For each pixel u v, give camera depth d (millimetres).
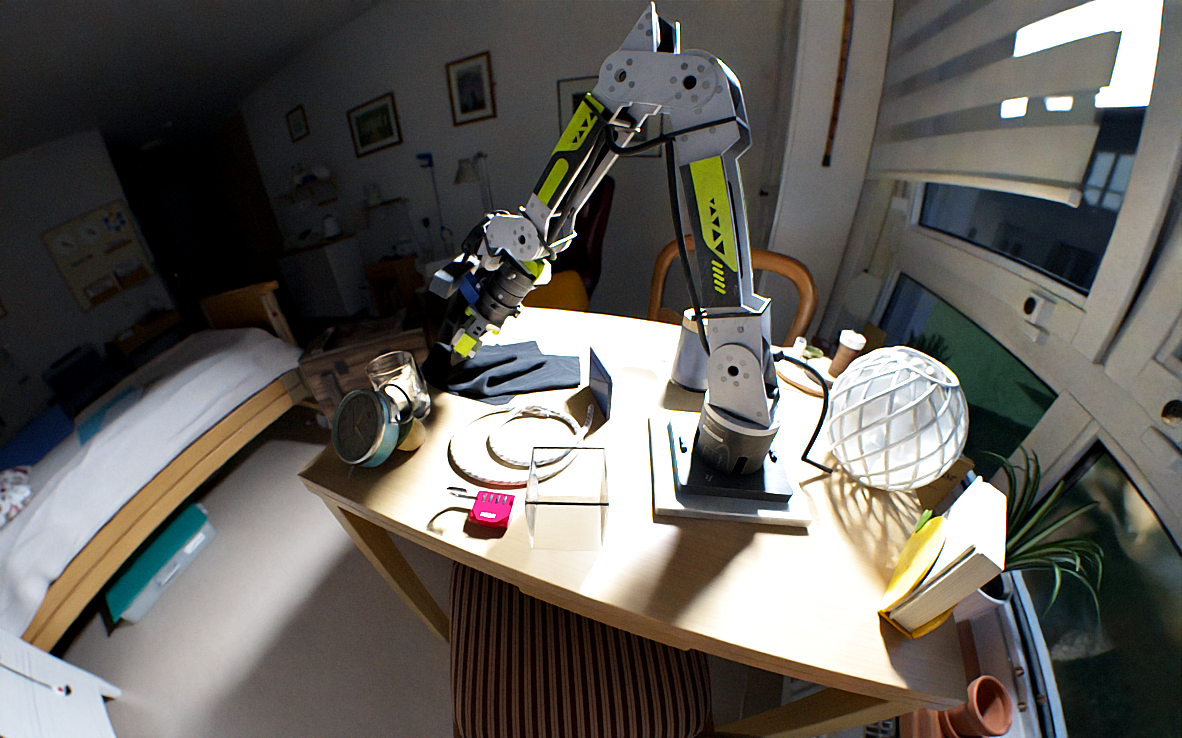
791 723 414
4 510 511
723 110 179
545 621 546
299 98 1887
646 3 973
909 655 230
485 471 454
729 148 205
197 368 1092
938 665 214
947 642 225
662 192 1744
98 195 1330
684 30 1024
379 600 1116
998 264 346
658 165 1637
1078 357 206
